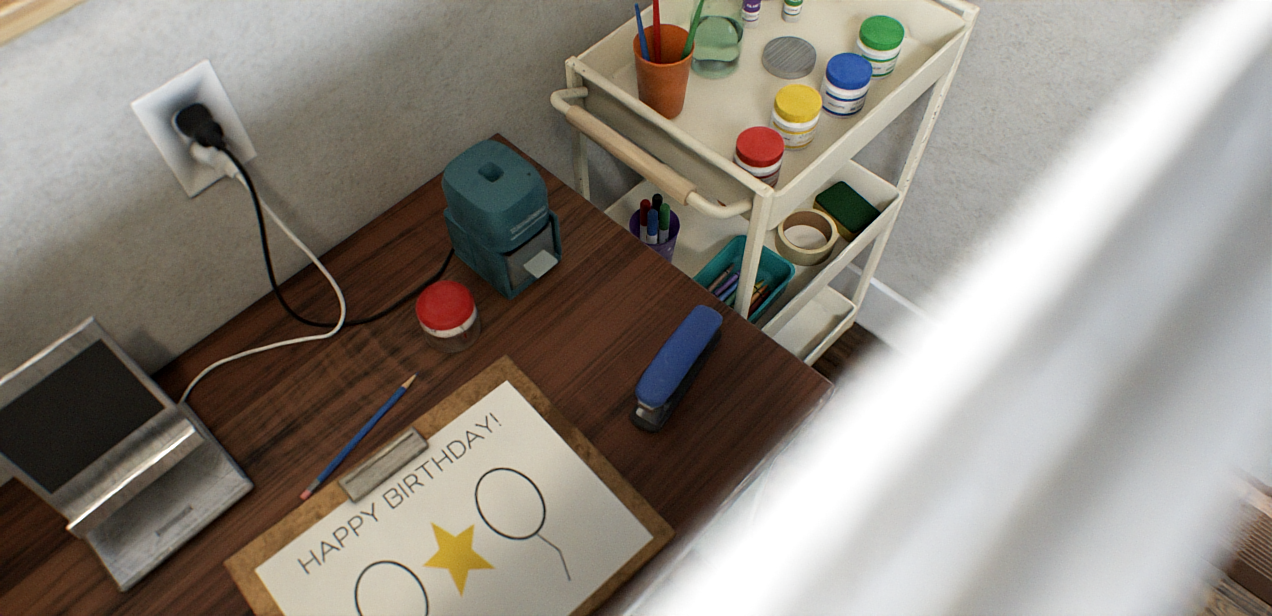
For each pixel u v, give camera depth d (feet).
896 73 3.815
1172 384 0.319
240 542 2.739
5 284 2.466
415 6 2.991
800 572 0.279
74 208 2.492
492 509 2.760
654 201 4.293
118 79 2.362
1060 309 0.333
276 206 3.066
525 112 3.797
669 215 4.298
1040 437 0.308
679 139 3.277
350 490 2.782
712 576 0.279
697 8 3.272
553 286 3.258
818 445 0.304
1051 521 0.310
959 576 0.300
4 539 2.751
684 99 3.753
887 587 0.276
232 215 2.945
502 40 3.416
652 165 3.184
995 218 4.645
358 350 3.119
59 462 2.560
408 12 2.984
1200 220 0.358
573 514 2.746
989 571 0.300
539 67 3.685
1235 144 0.378
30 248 2.460
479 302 3.224
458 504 2.772
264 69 2.695
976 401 0.312
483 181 2.899
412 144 3.389
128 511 2.750
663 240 4.447
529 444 2.881
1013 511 0.312
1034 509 0.312
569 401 2.989
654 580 2.658
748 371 3.042
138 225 2.691
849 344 5.945
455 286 3.021
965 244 4.923
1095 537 0.284
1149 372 0.342
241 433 2.947
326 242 3.362
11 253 2.424
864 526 0.287
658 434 2.915
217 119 2.656
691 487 2.811
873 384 0.317
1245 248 0.374
